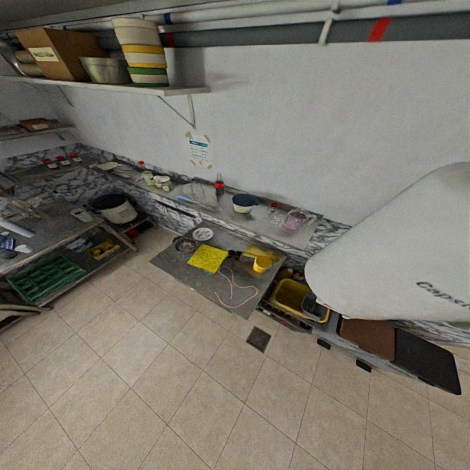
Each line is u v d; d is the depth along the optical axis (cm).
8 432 114.2
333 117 51.9
